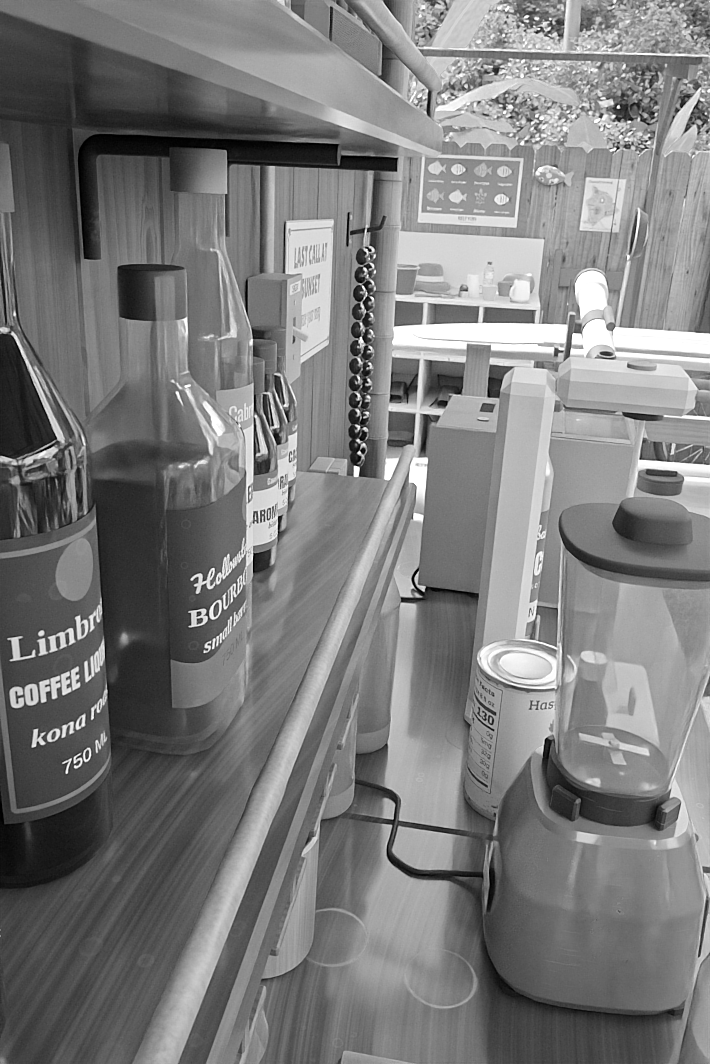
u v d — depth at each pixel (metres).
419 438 5.149
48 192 0.538
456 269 5.277
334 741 0.521
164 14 0.178
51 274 0.552
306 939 0.815
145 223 0.684
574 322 2.284
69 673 0.361
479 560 1.528
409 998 0.791
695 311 5.165
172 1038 0.282
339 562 0.729
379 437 1.785
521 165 5.048
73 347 0.590
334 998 0.787
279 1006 0.777
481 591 1.133
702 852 0.984
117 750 0.481
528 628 1.280
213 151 0.493
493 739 0.986
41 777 0.366
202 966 0.308
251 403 0.551
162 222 0.718
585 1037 0.763
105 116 0.397
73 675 0.363
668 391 1.004
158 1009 0.292
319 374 1.404
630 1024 0.776
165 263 0.732
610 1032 0.768
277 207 1.056
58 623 0.350
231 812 0.439
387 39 0.508
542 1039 0.759
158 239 0.712
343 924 0.866
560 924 0.754
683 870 0.747
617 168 4.974
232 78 0.229
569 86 14.731
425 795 1.053
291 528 0.794
